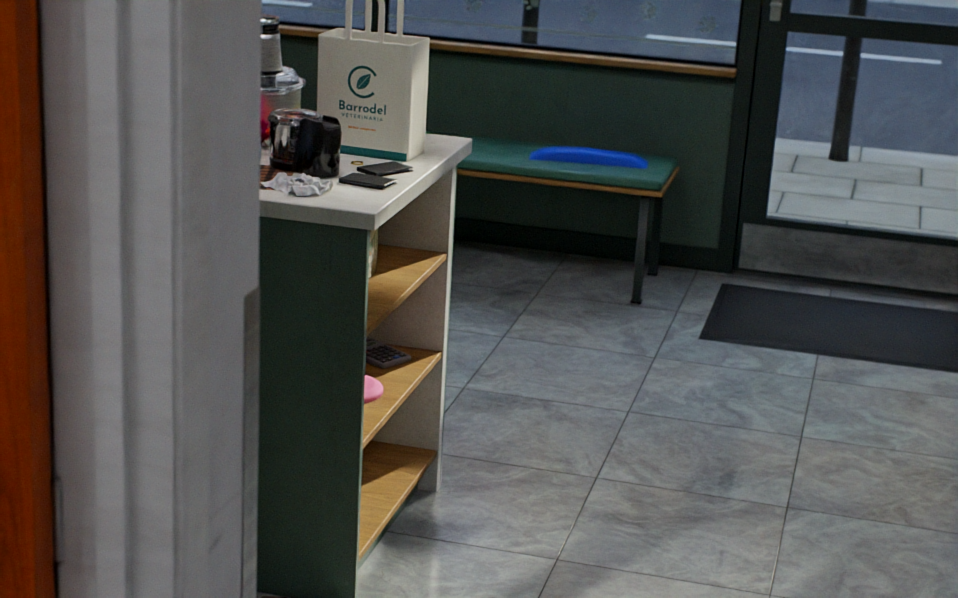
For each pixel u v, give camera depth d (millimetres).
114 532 1649
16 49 1480
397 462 4122
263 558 3666
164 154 1525
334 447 3538
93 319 1582
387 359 4004
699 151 6137
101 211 1546
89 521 1667
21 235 1535
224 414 1740
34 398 1596
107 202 1541
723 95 6053
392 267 3899
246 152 1704
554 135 6259
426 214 4026
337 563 3621
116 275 1562
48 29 1518
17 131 1503
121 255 1557
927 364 5362
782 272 6188
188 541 1658
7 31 1476
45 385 1615
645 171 5798
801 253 6149
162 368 1593
